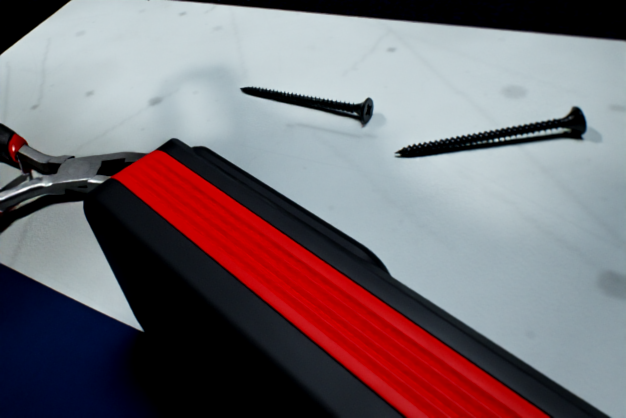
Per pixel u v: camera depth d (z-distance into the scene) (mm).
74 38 290
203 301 92
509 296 136
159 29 276
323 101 200
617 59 187
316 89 212
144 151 209
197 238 101
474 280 141
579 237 143
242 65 236
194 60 248
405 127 187
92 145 219
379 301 84
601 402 115
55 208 197
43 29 306
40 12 2291
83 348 151
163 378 139
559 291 134
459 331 78
